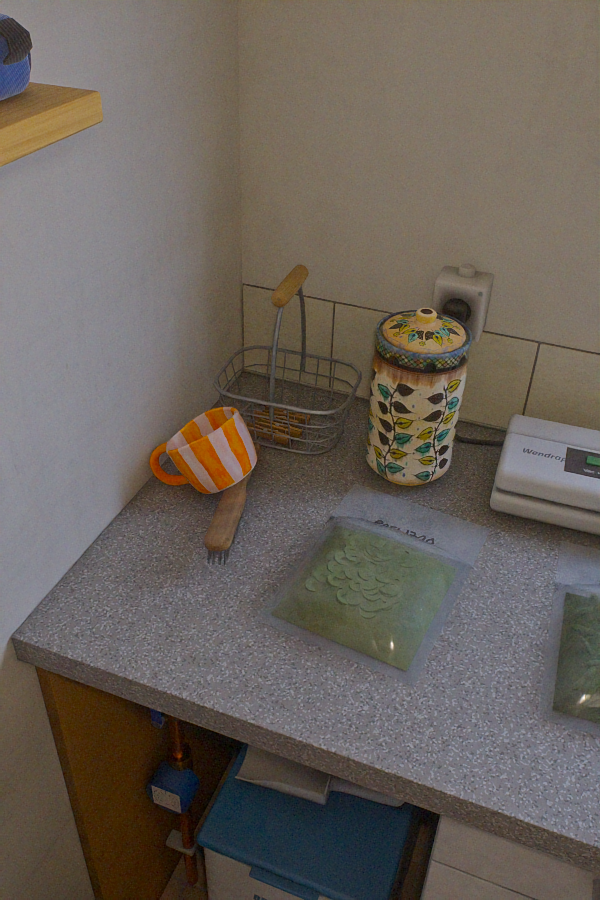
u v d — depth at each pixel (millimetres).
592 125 958
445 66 980
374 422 1068
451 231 1089
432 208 1082
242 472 1034
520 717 817
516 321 1126
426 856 1608
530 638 899
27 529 867
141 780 1296
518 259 1077
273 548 1003
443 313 1081
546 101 961
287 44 1034
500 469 1025
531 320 1117
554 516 1028
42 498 880
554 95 955
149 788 1310
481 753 783
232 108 1084
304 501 1077
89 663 856
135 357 997
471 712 820
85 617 906
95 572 962
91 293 875
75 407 898
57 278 812
